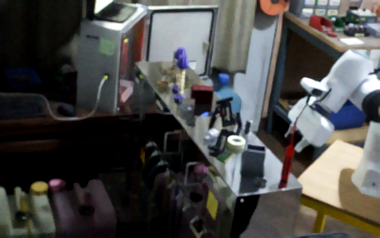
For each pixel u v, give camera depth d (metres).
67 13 3.097
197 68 3.188
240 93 3.921
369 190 2.047
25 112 2.531
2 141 2.530
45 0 2.999
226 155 1.838
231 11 3.525
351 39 3.390
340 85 1.629
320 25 3.458
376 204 1.984
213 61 3.649
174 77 2.350
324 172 2.139
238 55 3.664
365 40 3.450
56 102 2.694
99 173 2.751
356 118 3.751
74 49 3.185
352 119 3.738
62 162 2.853
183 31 3.047
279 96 3.985
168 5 3.304
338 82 1.630
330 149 2.313
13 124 2.470
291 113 1.757
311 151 3.940
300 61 4.020
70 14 3.097
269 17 3.772
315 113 1.631
